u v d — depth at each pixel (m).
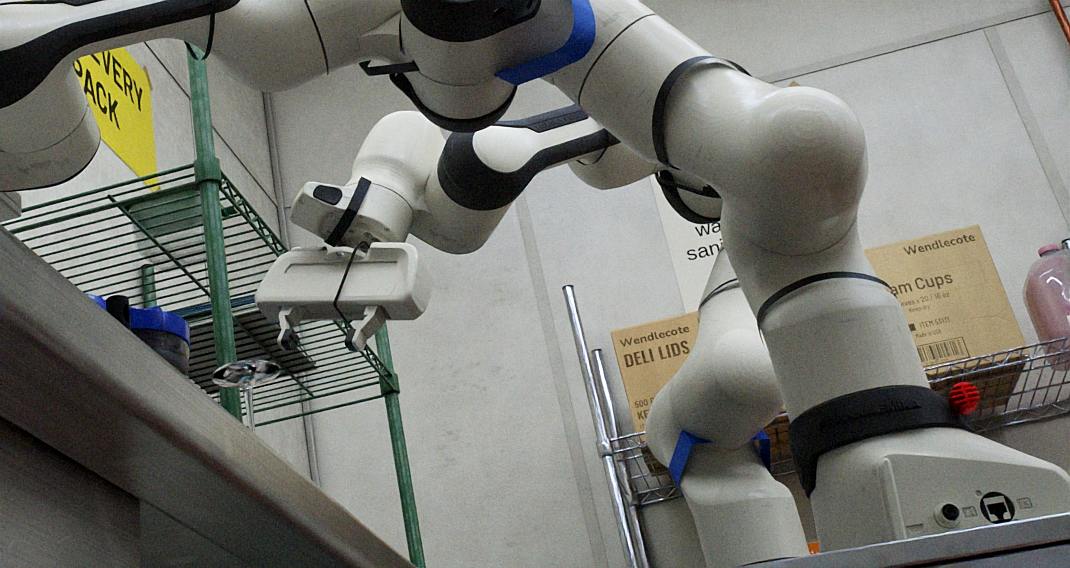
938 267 3.183
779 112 1.189
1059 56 3.752
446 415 3.734
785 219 1.206
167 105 3.403
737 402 1.629
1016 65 3.770
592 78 1.332
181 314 2.401
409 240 3.991
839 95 3.859
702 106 1.265
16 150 1.331
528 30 1.351
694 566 3.409
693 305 3.698
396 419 2.643
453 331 3.835
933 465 1.094
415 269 1.580
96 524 0.937
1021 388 3.403
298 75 1.390
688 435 1.707
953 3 3.896
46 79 1.292
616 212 3.870
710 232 3.776
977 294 3.138
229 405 1.762
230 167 3.778
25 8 1.305
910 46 3.867
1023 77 3.751
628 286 3.767
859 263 1.262
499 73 1.369
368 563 1.252
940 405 1.137
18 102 1.289
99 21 1.300
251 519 1.065
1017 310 3.487
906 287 3.176
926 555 0.940
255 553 1.143
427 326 3.860
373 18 1.388
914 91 3.810
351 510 3.684
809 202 1.183
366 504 3.681
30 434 0.879
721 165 1.233
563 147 1.696
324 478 3.741
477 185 1.631
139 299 2.894
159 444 0.905
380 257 1.618
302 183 4.162
